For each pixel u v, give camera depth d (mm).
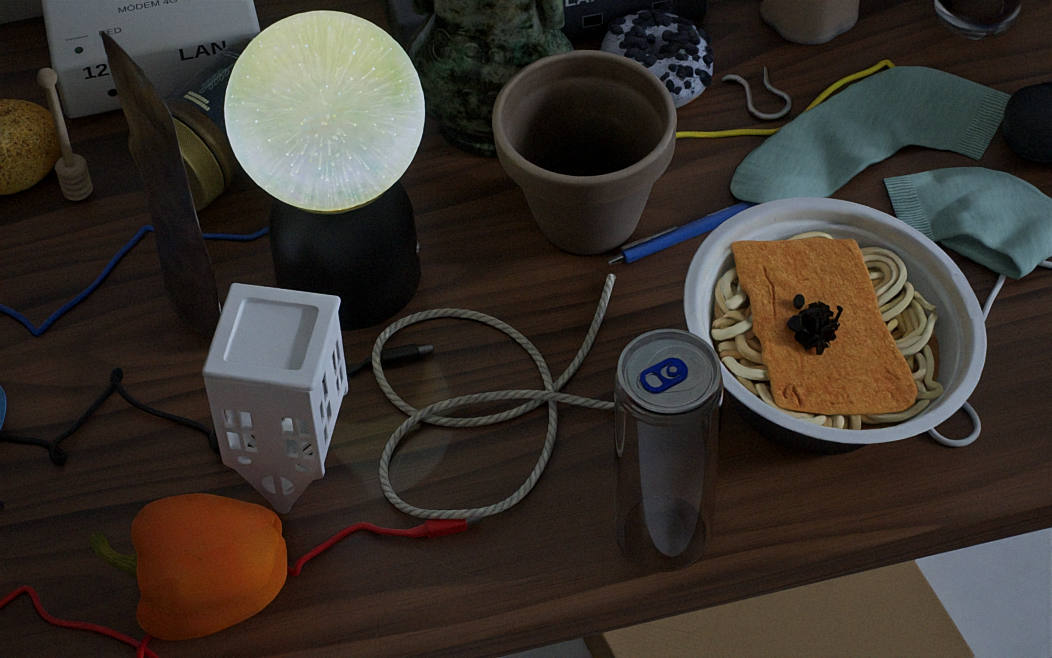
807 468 1304
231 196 1449
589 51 1386
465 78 1400
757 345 1272
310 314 1220
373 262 1335
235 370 1192
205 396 1348
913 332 1290
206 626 1213
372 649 1235
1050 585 2119
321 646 1237
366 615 1249
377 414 1336
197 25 1473
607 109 1405
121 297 1398
